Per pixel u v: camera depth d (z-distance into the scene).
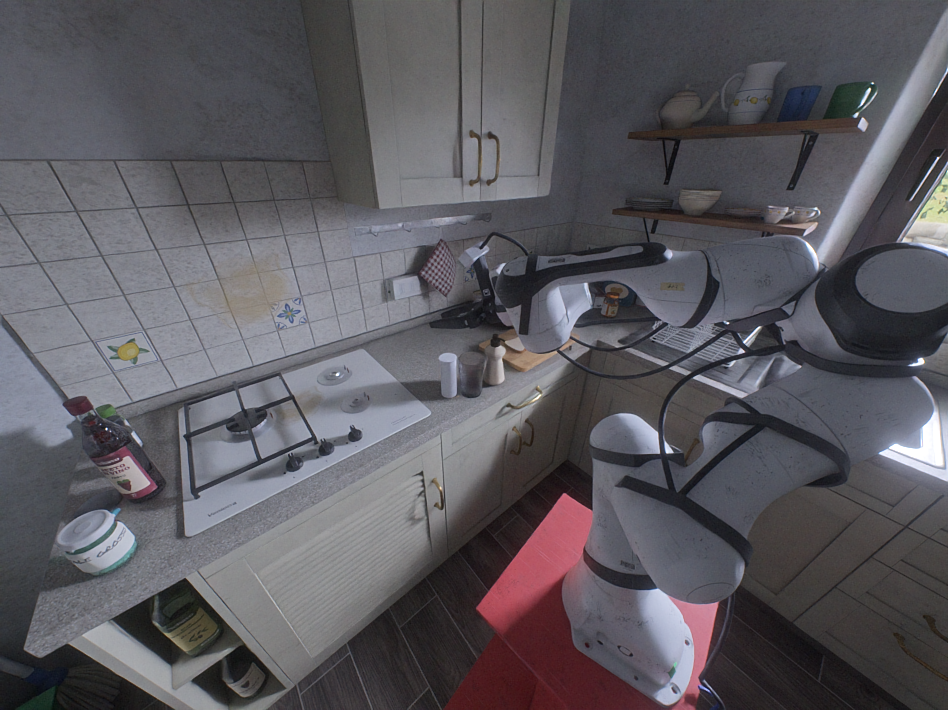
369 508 0.903
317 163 0.975
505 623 0.582
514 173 1.107
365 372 1.120
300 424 0.894
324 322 1.182
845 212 1.142
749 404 0.390
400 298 1.307
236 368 1.055
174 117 0.763
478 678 1.092
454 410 0.955
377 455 0.806
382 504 0.937
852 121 0.907
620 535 0.478
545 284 0.491
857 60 0.995
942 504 0.777
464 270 1.513
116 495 0.698
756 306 0.424
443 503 1.049
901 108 0.988
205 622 0.752
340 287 1.170
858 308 0.319
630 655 0.518
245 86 0.821
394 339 1.344
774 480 0.352
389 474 0.894
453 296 1.532
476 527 1.384
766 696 1.063
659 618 0.510
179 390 0.971
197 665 0.758
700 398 1.143
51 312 0.753
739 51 1.181
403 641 1.188
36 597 0.955
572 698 0.499
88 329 0.803
